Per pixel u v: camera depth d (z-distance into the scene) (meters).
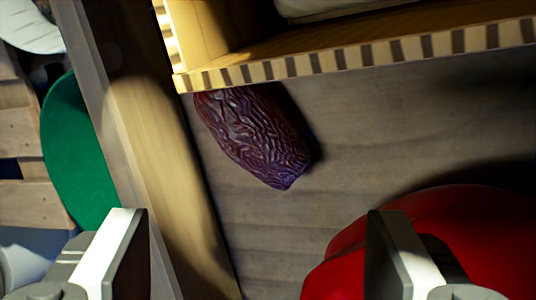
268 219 0.274
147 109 0.260
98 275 0.109
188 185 0.275
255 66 0.175
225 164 0.275
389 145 0.231
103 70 0.245
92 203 1.200
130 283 0.123
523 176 0.209
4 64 1.219
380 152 0.234
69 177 1.188
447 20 0.154
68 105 1.151
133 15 0.257
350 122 0.236
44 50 1.005
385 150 0.232
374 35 0.161
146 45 0.262
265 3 0.219
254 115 0.233
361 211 0.247
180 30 0.187
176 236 0.267
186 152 0.275
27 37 1.053
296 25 0.225
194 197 0.277
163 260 0.264
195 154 0.279
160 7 0.185
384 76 0.222
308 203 0.259
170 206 0.266
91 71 0.246
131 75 0.254
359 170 0.241
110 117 0.249
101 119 0.253
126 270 0.119
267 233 0.277
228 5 0.204
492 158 0.212
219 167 0.278
